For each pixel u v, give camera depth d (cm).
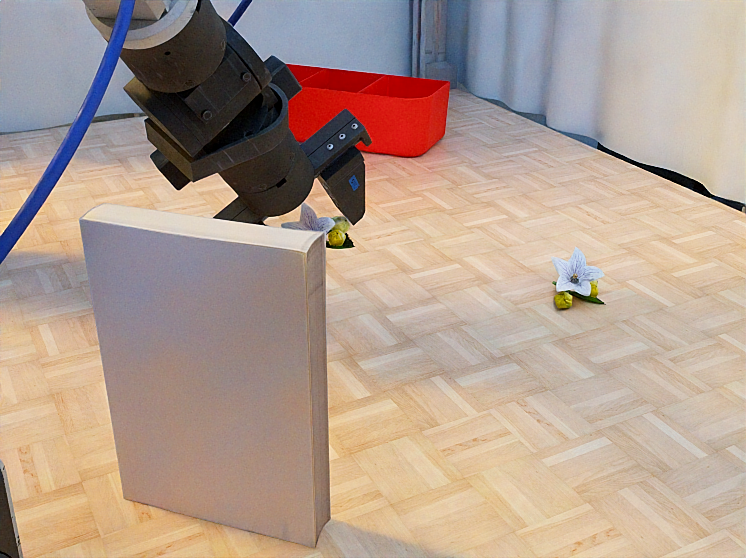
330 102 110.8
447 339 71.8
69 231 90.8
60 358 69.2
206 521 53.1
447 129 121.3
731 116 95.4
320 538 51.8
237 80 51.5
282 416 47.5
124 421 51.8
